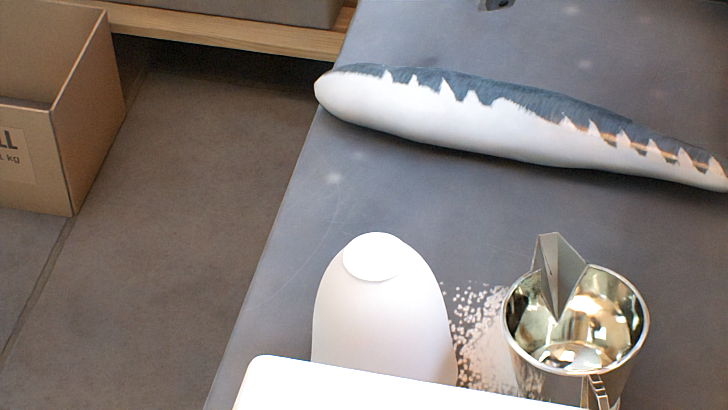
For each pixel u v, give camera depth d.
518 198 1.013
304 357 0.937
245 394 0.719
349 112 1.042
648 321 0.854
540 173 1.026
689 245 0.982
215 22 2.280
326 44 2.240
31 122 2.148
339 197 1.019
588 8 1.129
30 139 2.172
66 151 2.196
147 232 2.242
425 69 1.049
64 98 2.163
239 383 0.927
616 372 0.846
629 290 0.871
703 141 1.039
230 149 2.342
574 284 0.892
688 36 1.105
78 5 2.270
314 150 1.048
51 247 2.231
